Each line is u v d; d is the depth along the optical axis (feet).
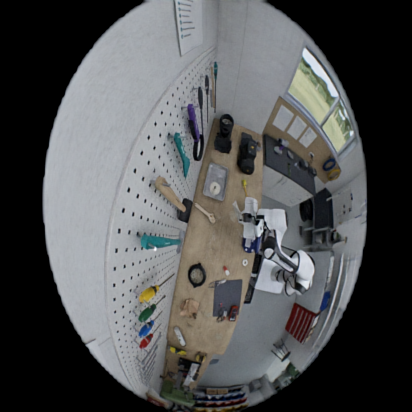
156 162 0.918
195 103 1.505
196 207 3.384
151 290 0.853
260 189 3.484
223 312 2.628
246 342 4.199
